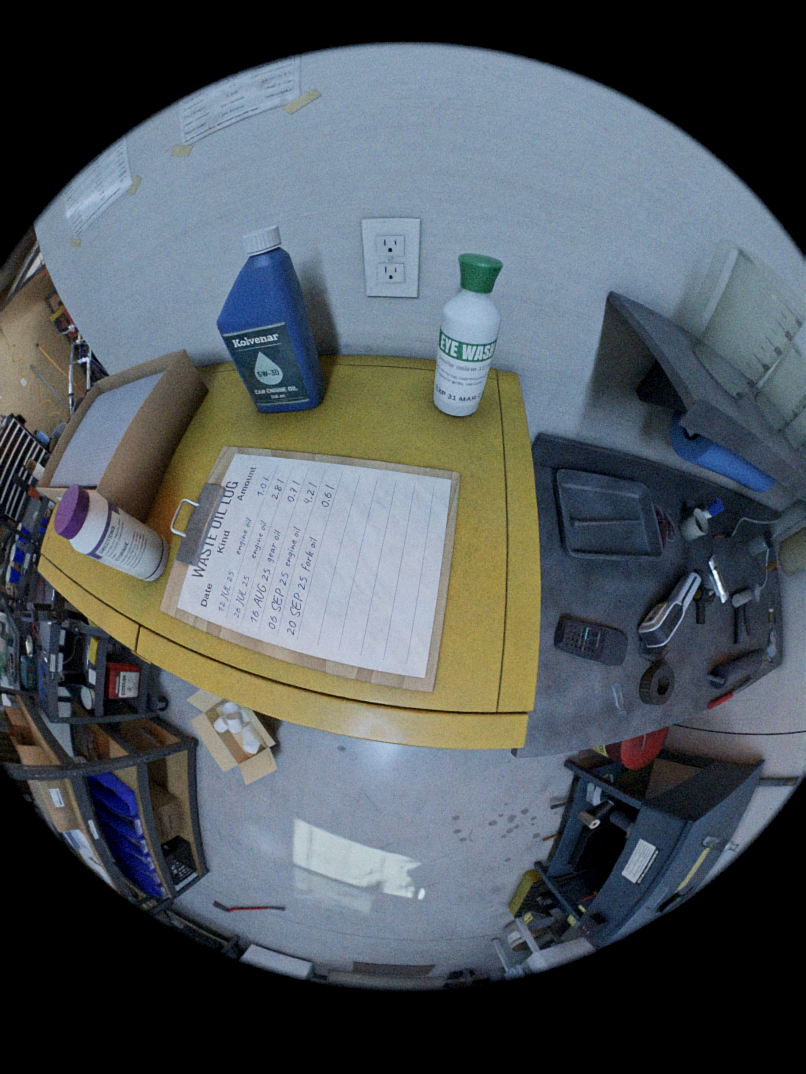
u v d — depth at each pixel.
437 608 0.253
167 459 0.321
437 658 0.234
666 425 0.406
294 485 0.303
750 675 0.321
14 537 0.509
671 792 0.370
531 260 0.237
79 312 0.217
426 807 0.900
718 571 0.451
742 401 0.165
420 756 1.026
